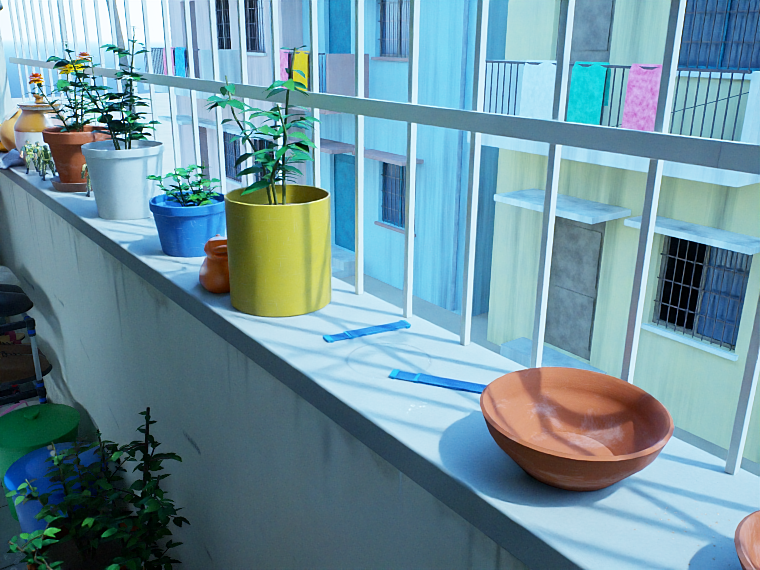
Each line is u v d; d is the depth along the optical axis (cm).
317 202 102.8
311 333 99.8
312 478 103.0
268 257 102.1
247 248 102.6
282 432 108.3
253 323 103.0
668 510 62.8
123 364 175.8
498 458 70.3
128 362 171.7
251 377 113.8
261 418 113.7
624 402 72.3
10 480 184.8
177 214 129.1
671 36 64.6
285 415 106.3
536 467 62.5
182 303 118.5
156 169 161.1
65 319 221.6
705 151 63.6
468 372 88.5
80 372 218.6
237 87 134.0
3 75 293.6
